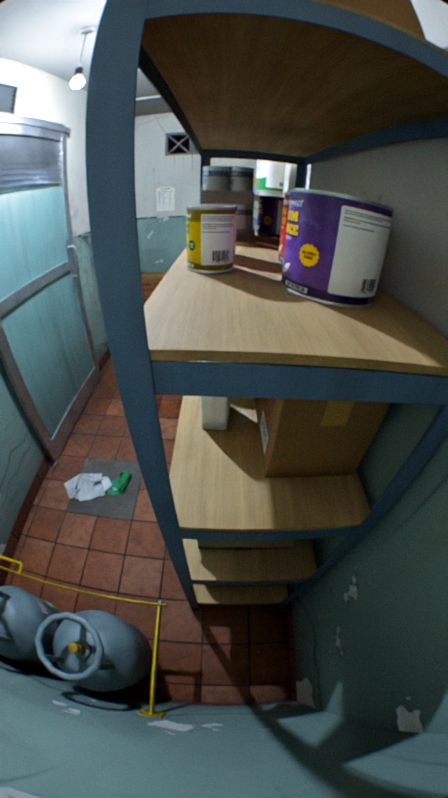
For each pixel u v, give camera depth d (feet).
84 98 3.638
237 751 0.792
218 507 1.696
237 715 1.731
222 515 1.653
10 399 4.118
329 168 2.261
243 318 1.011
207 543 2.397
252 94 0.958
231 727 1.323
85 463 5.572
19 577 3.503
